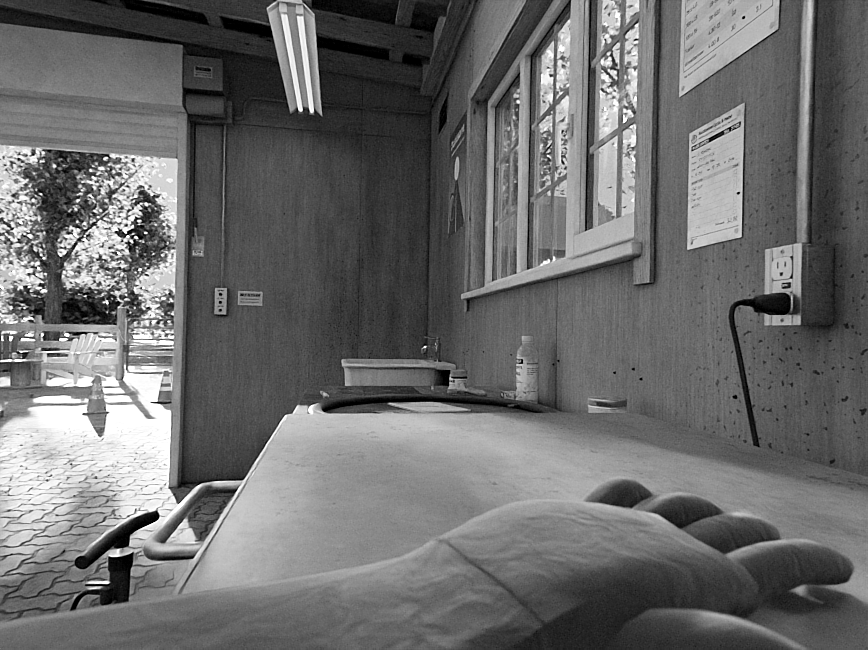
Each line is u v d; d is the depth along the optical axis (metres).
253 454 3.871
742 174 0.921
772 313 0.763
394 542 0.325
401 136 4.078
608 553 0.214
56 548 2.683
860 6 0.734
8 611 2.104
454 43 3.317
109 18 3.721
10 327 10.993
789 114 0.835
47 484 3.761
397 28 3.560
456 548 0.227
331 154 3.993
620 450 0.599
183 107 3.675
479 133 2.814
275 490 0.426
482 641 0.180
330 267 3.978
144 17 3.755
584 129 1.708
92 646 0.182
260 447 3.880
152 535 0.354
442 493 0.425
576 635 0.186
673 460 0.558
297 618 0.195
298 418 0.777
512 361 2.089
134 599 2.182
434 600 0.202
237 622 0.194
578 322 1.525
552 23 2.050
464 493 0.426
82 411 6.843
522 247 2.261
